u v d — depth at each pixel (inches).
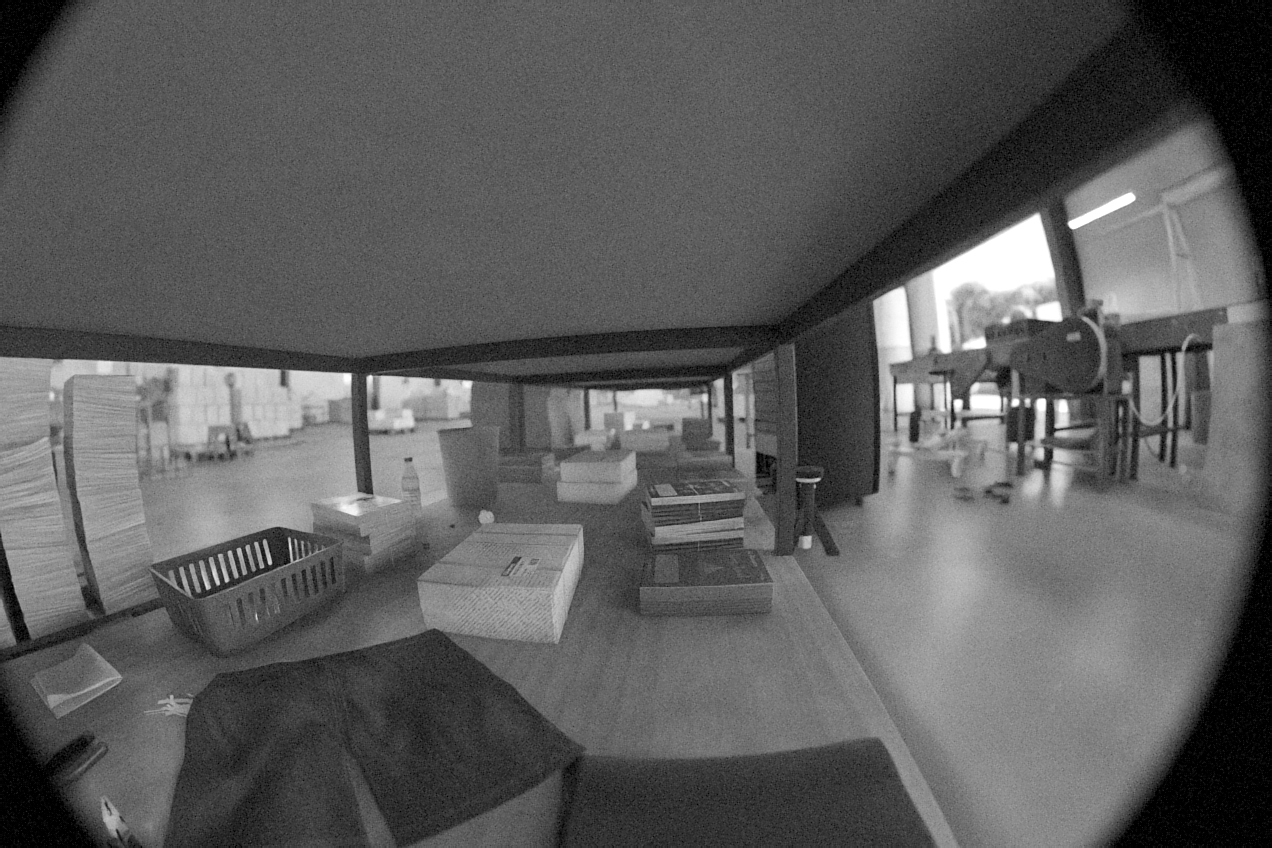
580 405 193.08
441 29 4.61
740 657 20.14
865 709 13.54
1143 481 35.98
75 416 14.46
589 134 8.32
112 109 2.62
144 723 7.30
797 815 8.72
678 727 15.01
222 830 4.82
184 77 3.21
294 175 7.72
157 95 3.16
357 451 43.89
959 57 3.98
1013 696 14.51
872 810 7.82
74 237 5.06
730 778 11.18
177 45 2.49
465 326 30.98
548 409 148.04
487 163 9.20
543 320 30.73
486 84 6.24
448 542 42.03
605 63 5.95
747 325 35.31
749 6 4.32
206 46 2.90
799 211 12.16
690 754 13.18
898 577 37.59
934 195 9.42
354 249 13.36
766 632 22.38
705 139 8.49
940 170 7.99
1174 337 26.16
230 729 9.87
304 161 7.29
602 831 9.21
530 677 19.34
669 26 4.97
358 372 43.70
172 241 8.41
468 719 15.21
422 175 9.28
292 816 6.80
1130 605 14.16
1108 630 13.80
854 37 4.48
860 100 6.16
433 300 22.34
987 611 25.46
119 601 15.95
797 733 13.27
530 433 148.85
